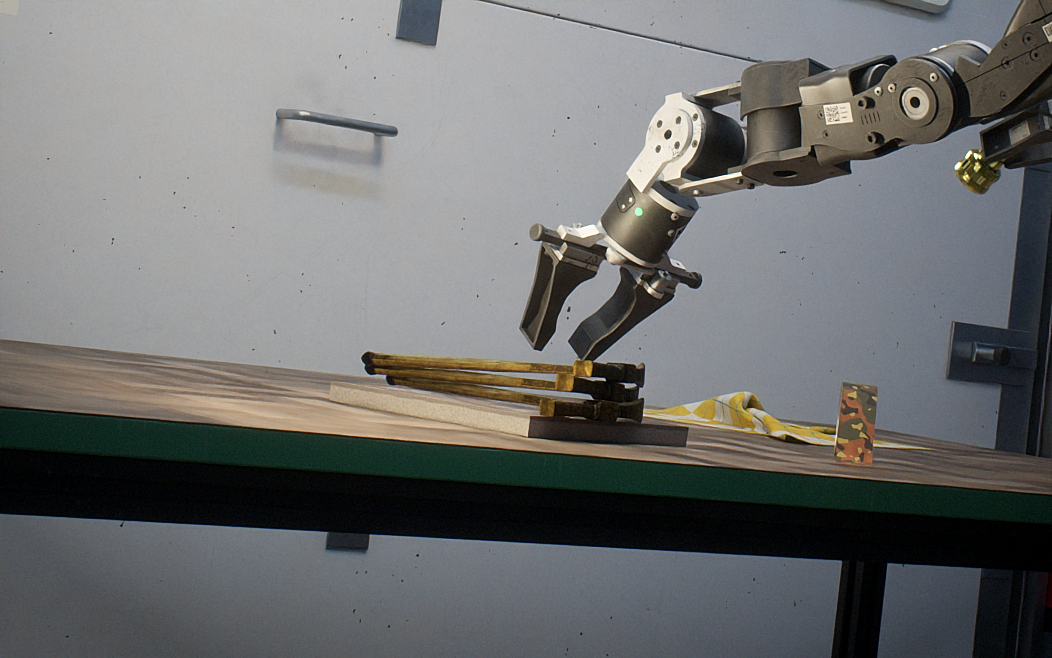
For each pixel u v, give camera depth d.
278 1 2.877
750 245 3.349
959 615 3.607
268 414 1.660
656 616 3.238
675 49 3.266
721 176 1.818
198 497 1.517
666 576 3.249
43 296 2.685
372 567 2.955
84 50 2.719
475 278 3.055
